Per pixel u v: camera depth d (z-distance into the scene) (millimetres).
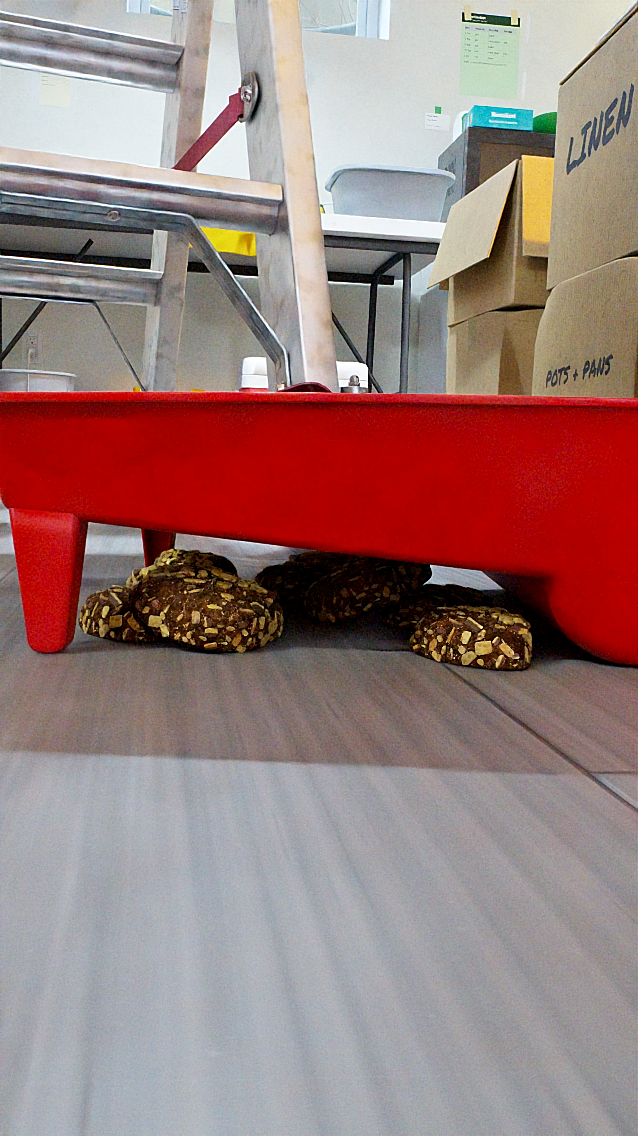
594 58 1244
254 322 821
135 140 3394
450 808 207
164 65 1178
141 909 156
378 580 412
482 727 270
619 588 341
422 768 232
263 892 164
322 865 175
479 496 329
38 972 136
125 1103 110
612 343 1160
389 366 3621
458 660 349
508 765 237
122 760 230
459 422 320
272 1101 111
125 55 1159
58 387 2783
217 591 360
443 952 146
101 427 323
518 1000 134
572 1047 124
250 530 336
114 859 175
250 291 3513
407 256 2950
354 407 318
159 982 135
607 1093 115
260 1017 128
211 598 356
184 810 200
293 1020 127
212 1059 118
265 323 812
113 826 190
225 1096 112
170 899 160
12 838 182
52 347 3429
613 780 229
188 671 324
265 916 155
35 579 338
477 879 172
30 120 3335
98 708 275
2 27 1093
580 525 332
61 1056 118
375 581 412
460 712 285
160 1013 128
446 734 262
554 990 137
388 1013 130
